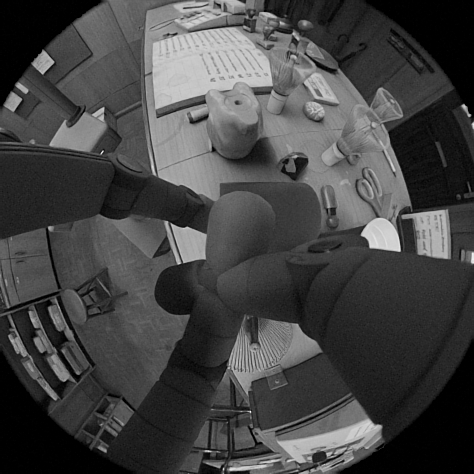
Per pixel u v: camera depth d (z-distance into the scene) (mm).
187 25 191
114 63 540
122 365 1039
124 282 1086
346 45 622
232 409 425
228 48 200
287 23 190
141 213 60
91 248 1075
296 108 215
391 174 224
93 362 998
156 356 1072
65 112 178
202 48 193
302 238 132
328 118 218
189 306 54
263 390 168
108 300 866
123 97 924
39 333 527
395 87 524
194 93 190
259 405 139
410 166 806
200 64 191
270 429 93
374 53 444
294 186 136
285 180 209
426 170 640
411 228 182
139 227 816
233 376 196
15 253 494
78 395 551
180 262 199
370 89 791
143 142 1129
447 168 405
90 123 227
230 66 195
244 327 118
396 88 521
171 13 220
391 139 892
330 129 217
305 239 133
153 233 820
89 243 1075
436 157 484
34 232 797
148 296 1094
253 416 127
